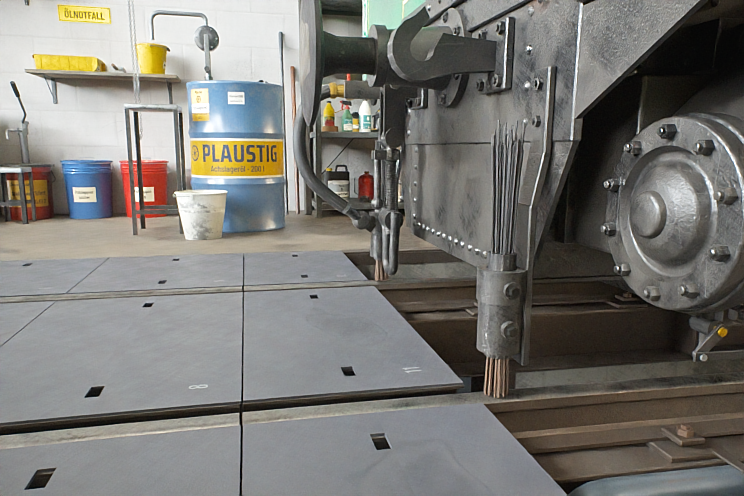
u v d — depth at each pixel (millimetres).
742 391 1305
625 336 2482
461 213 1593
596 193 1184
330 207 4216
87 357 1415
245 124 3360
